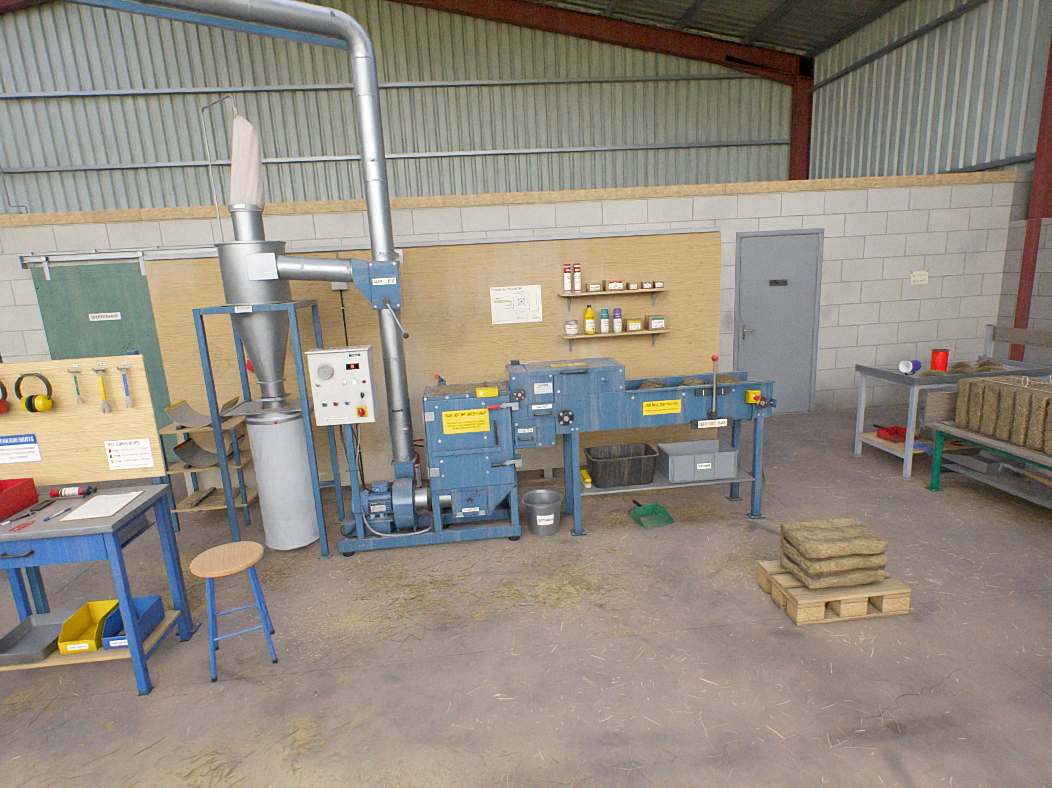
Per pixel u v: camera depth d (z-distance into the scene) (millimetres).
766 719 2325
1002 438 3915
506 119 10335
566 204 6097
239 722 2464
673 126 10636
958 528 3818
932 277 6666
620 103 10462
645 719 2359
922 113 8138
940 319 6785
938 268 6650
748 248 6387
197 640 3055
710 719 2341
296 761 2240
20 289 5754
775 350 6667
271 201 10258
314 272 3688
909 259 6593
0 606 3502
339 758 2249
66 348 5857
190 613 3144
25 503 2685
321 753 2278
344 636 3011
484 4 9749
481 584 3447
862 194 6383
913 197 6447
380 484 3970
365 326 4695
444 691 2581
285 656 2884
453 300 4720
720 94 10627
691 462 4046
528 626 3019
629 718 2369
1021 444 3775
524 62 10196
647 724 2333
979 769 2051
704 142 10653
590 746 2241
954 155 7626
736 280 6433
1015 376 4213
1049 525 3789
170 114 9797
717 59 10222
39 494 2800
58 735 2447
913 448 4755
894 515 4057
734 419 3963
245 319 3665
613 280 4654
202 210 5748
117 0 2842
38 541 2472
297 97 9931
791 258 6458
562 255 4730
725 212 6277
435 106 10205
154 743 2375
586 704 2458
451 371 4841
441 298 4707
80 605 3464
